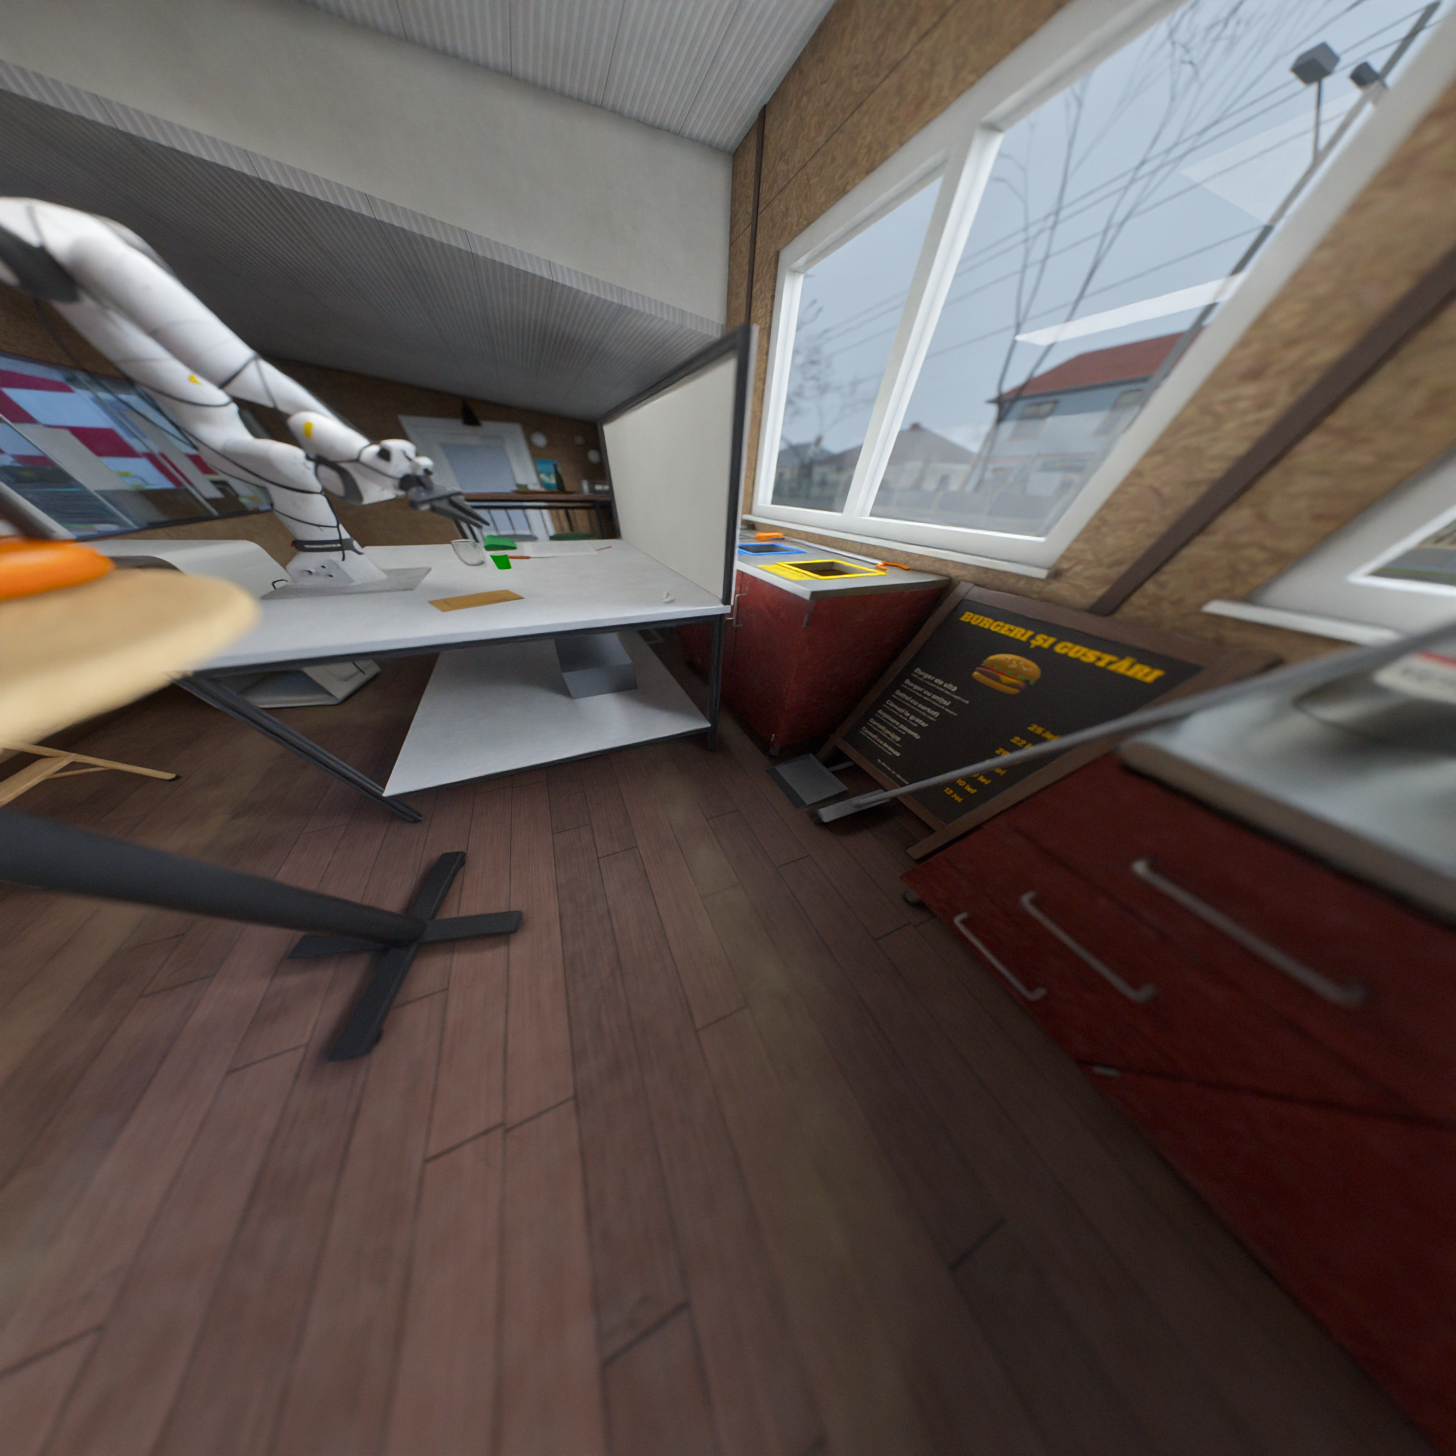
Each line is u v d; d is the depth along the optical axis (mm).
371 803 1221
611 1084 670
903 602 942
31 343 1761
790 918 933
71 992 767
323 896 624
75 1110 628
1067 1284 513
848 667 1086
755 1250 529
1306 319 458
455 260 1219
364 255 1268
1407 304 404
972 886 699
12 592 307
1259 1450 426
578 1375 453
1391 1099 332
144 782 1276
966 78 659
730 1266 518
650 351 1766
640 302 1364
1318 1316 427
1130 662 665
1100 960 525
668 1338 474
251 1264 510
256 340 2594
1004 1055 718
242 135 917
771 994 794
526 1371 454
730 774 1383
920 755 1044
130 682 231
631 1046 716
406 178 1031
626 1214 552
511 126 1027
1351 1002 315
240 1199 555
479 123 1008
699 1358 463
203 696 662
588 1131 621
